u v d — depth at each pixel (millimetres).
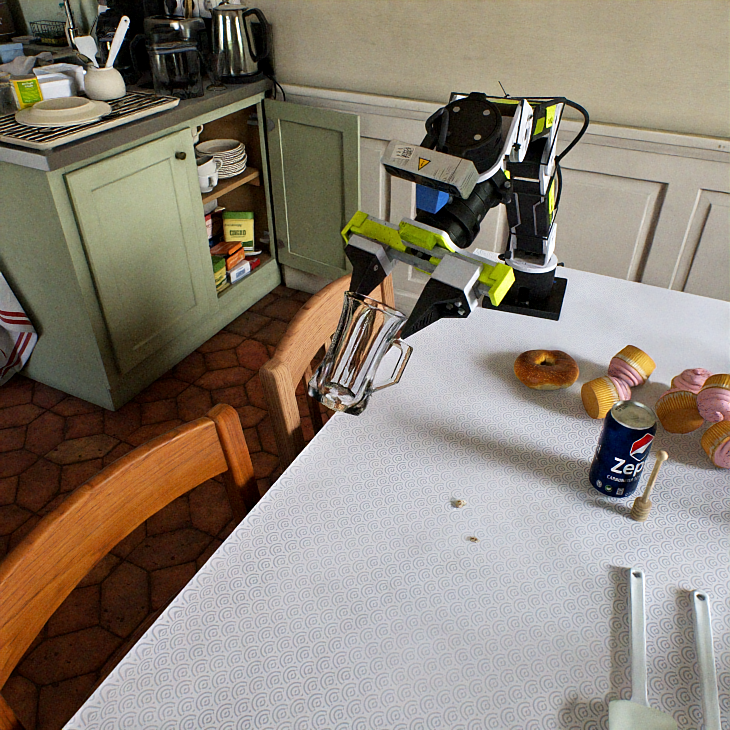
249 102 2323
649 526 786
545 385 991
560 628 677
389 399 987
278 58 2314
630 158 1925
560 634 671
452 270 593
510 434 922
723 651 656
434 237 607
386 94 2197
